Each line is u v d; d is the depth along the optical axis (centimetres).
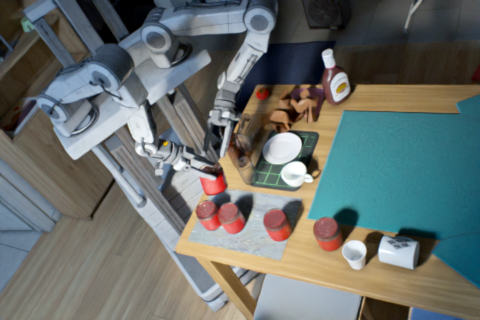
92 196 299.5
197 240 165.5
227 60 371.4
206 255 160.0
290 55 344.9
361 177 158.1
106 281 265.7
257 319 169.4
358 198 153.0
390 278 132.1
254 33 131.3
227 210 159.2
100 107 142.2
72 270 280.7
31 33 261.9
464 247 130.1
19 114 264.6
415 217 141.3
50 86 122.5
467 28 298.0
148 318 239.8
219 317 226.0
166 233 222.9
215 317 226.7
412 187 148.5
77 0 466.8
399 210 144.8
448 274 127.2
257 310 171.7
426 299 124.9
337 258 142.0
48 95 127.1
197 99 350.9
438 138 157.5
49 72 287.2
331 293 166.0
